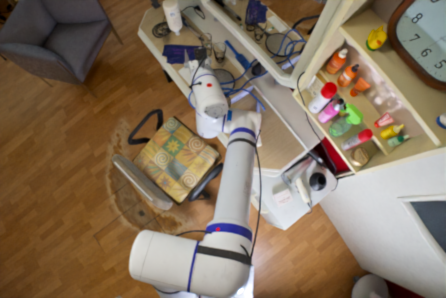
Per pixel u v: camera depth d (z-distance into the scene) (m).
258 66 1.302
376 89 0.817
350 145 0.946
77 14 1.759
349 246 1.867
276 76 1.213
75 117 2.188
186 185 1.546
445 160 0.649
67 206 2.013
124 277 1.887
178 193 1.535
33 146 2.136
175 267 0.509
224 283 0.501
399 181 0.909
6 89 2.283
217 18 1.317
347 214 1.586
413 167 0.793
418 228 0.923
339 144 1.023
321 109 1.057
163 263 0.511
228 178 0.713
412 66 0.559
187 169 1.560
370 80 0.817
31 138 2.154
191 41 1.444
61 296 1.842
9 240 1.945
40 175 2.074
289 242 1.937
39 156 2.114
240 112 0.910
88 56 1.877
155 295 1.856
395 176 0.919
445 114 0.514
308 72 0.875
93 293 1.852
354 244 1.744
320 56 0.764
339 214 1.717
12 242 1.941
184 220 1.986
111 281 1.878
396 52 0.577
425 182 0.770
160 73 2.261
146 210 2.006
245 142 0.807
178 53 1.414
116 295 1.852
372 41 0.560
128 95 2.220
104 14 1.858
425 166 0.735
